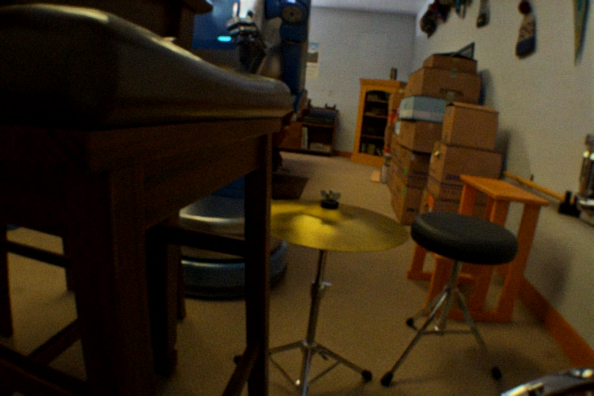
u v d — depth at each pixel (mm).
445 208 1894
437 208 1903
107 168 171
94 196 188
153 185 245
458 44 2950
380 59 5586
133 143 191
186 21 704
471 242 813
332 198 743
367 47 5584
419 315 1151
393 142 3752
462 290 1515
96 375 208
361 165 5163
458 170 1852
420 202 2386
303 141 5648
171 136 232
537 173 1482
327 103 5874
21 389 241
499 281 1624
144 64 167
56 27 136
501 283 1602
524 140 1641
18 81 143
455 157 1841
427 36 4239
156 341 851
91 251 194
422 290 1498
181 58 207
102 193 187
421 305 1369
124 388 205
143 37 168
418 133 2268
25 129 161
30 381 235
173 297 849
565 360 996
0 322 871
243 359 549
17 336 902
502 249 805
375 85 5106
